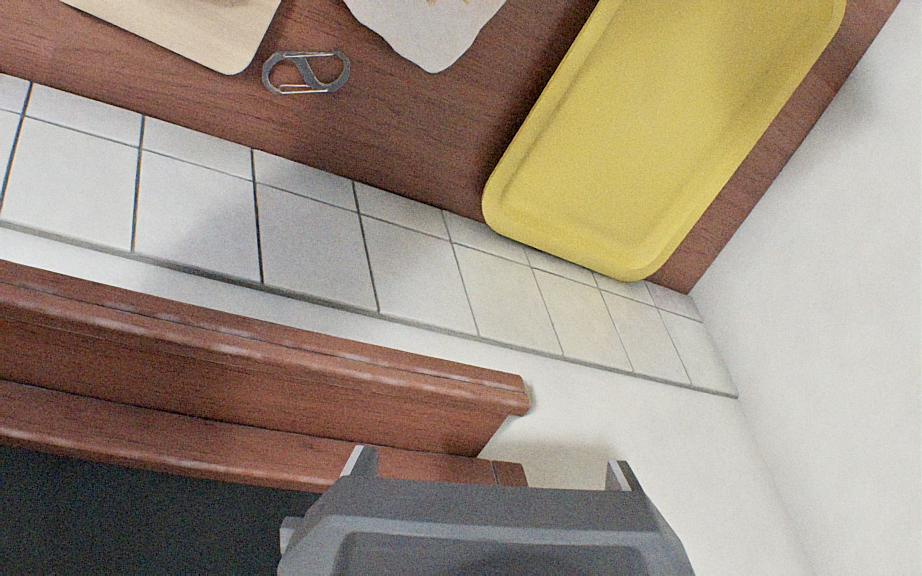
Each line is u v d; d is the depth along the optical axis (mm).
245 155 608
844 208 757
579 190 756
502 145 697
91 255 463
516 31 620
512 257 743
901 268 686
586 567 176
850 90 764
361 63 600
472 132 677
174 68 551
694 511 666
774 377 810
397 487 205
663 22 647
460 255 694
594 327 750
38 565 316
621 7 625
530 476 574
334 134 637
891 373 681
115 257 475
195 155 572
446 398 450
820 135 796
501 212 722
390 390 430
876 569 657
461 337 631
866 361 709
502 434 586
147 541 360
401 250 648
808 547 733
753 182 829
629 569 175
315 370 402
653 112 714
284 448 435
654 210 806
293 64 582
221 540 386
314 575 191
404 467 479
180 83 561
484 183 721
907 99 697
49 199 459
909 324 670
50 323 326
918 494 632
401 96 631
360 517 189
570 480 597
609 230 807
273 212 584
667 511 643
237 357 378
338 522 189
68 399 369
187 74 558
